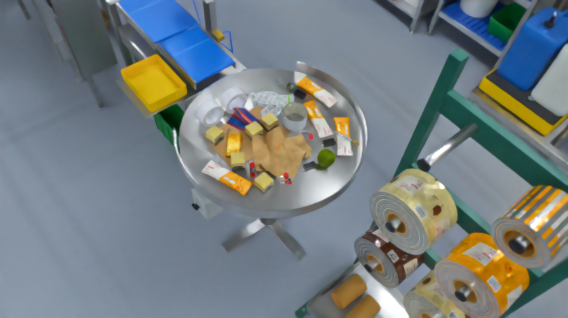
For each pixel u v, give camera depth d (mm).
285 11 3619
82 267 2370
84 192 2618
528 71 2771
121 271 2368
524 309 2362
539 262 1083
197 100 2001
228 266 2412
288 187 1774
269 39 3425
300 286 2371
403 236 1535
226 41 3389
